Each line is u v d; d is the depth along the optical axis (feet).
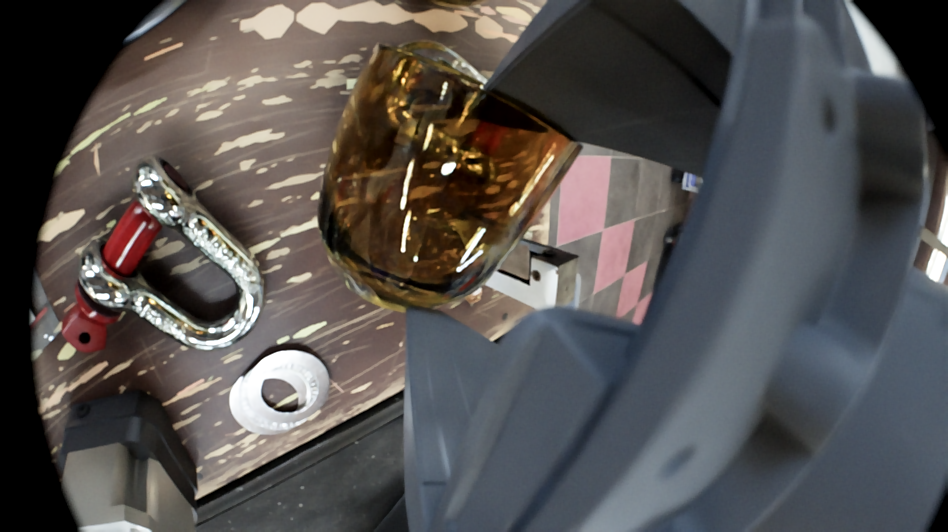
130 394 0.301
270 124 0.371
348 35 0.367
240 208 0.403
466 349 0.298
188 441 0.440
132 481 0.208
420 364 0.251
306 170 0.464
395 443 1.010
